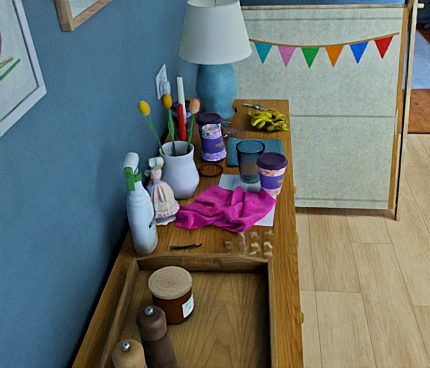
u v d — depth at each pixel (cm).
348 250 223.2
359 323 187.1
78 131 93.3
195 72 237.7
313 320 189.2
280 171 125.4
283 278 104.5
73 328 93.7
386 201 237.9
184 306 91.3
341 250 223.3
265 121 160.5
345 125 234.1
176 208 121.7
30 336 76.4
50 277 83.0
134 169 98.1
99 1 97.0
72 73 89.6
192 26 150.9
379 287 202.7
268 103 184.1
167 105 123.1
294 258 109.7
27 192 74.1
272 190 129.7
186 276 92.0
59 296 86.9
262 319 94.0
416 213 245.0
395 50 225.4
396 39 224.5
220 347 88.8
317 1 275.8
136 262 104.9
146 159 146.4
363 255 219.9
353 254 220.7
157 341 77.0
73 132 90.9
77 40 91.5
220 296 99.5
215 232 118.8
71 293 92.2
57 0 81.0
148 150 148.6
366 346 177.9
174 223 122.1
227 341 89.9
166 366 81.3
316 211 249.6
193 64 230.7
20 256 72.5
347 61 228.8
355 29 225.7
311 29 228.0
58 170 84.9
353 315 190.5
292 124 237.0
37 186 77.3
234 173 141.9
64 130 86.9
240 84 236.1
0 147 66.2
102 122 106.6
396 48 225.2
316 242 228.8
